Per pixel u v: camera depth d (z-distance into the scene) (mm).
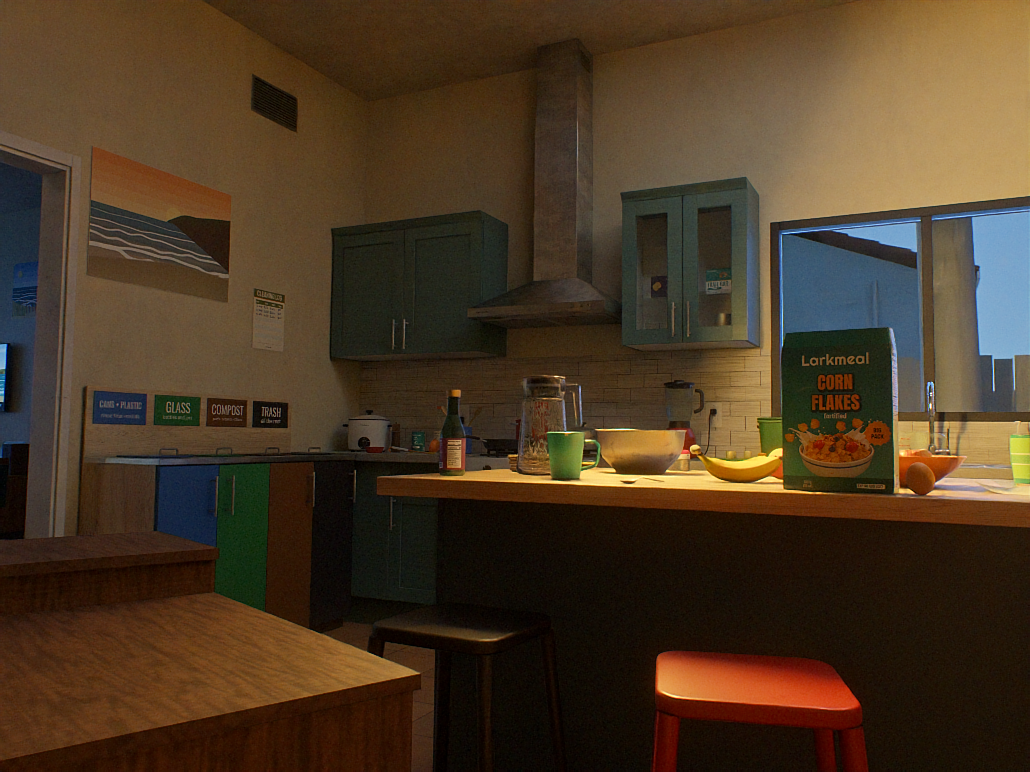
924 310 3911
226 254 4305
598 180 4686
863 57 4110
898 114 4023
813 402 1543
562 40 4569
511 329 4867
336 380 5094
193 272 4110
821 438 1532
